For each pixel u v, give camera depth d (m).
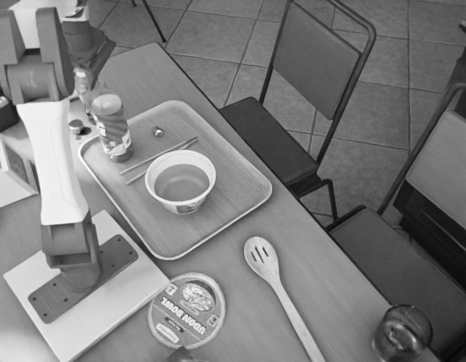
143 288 0.830
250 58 2.495
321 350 0.778
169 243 0.907
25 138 1.098
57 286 0.822
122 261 0.854
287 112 2.219
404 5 2.844
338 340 0.789
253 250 0.888
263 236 0.923
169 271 0.873
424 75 2.403
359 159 2.024
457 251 1.547
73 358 0.758
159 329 0.799
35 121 0.674
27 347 0.781
